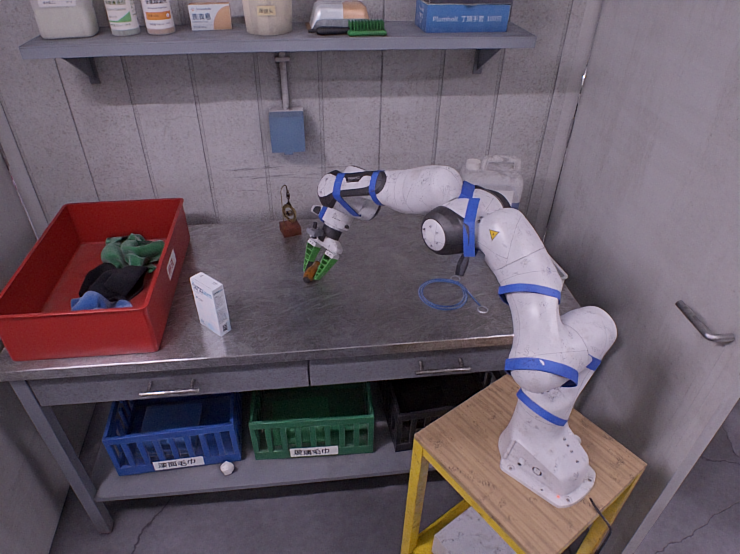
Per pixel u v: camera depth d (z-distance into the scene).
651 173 1.351
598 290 1.647
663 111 1.290
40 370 1.240
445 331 1.367
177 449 1.657
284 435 1.674
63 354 1.257
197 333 1.349
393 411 1.728
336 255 1.491
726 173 1.092
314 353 1.313
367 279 1.547
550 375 0.927
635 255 1.439
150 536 1.730
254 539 1.730
